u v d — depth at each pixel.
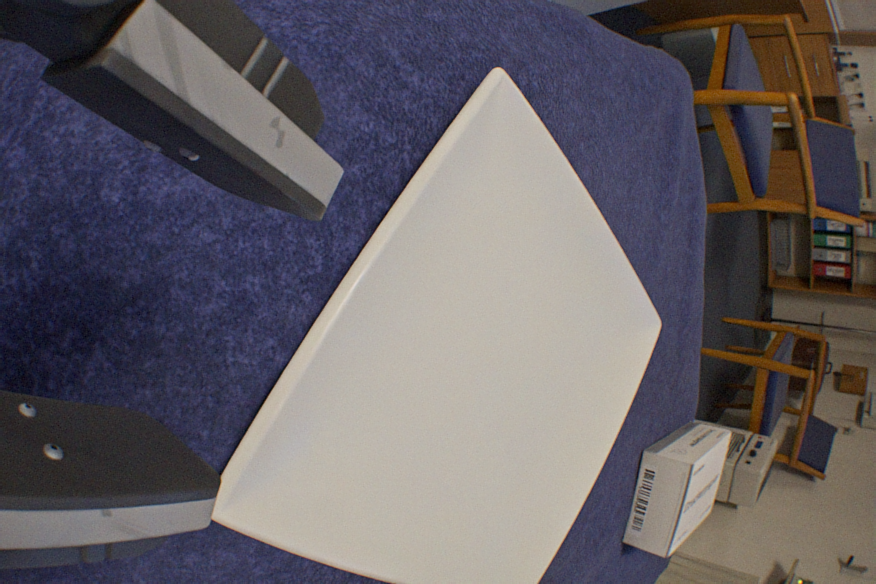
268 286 0.185
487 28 0.243
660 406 0.424
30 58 0.106
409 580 0.212
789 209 1.231
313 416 0.186
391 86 0.206
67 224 0.128
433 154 0.201
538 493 0.293
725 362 2.504
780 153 2.453
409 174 0.222
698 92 1.130
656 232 0.380
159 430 0.060
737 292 2.543
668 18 1.643
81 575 0.130
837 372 2.225
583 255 0.288
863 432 1.715
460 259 0.234
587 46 0.303
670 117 0.394
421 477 0.232
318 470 0.192
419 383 0.226
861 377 2.091
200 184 0.160
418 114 0.217
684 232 0.422
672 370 0.426
